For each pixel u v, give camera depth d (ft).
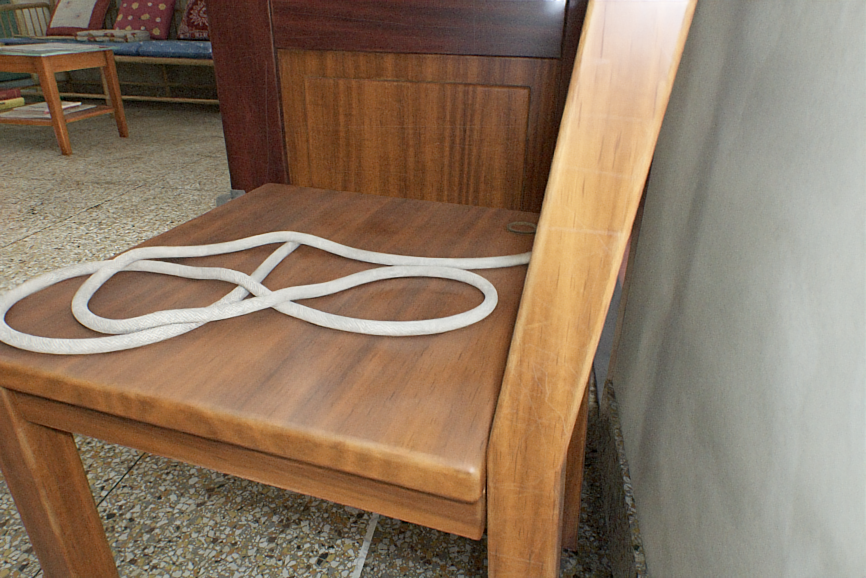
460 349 1.225
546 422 0.848
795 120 1.182
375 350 1.215
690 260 1.827
